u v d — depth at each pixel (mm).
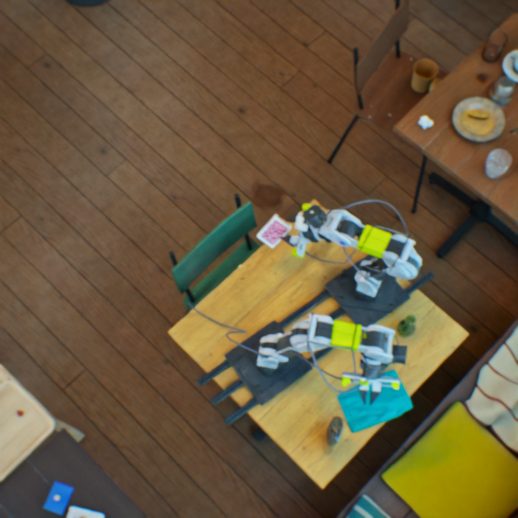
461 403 2933
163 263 3628
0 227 3689
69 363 3449
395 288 2753
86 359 3456
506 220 3724
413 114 3051
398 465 2834
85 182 3782
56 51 4060
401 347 2341
